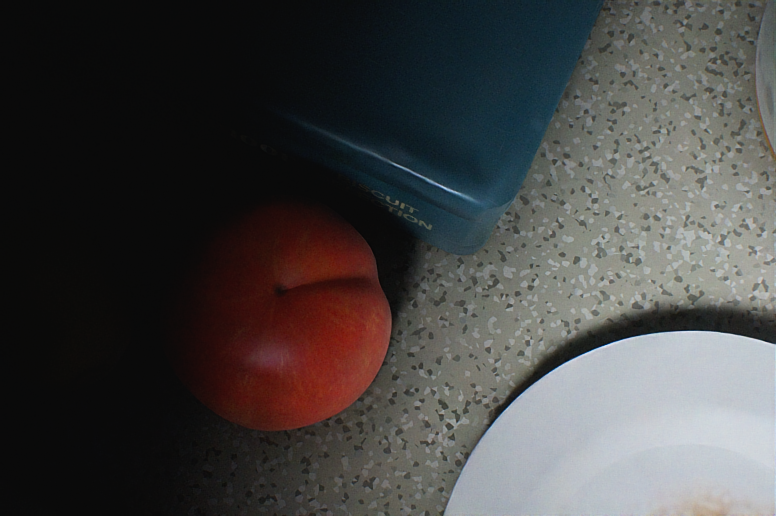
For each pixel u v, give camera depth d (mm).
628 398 820
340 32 783
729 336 826
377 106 778
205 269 765
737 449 830
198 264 768
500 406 833
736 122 868
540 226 851
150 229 838
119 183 841
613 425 818
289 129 780
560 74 783
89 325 780
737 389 824
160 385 824
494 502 806
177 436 820
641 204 857
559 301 844
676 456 828
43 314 777
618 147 862
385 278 841
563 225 852
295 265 764
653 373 822
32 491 810
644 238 853
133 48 774
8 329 782
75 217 837
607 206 855
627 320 845
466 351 837
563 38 787
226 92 773
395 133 775
